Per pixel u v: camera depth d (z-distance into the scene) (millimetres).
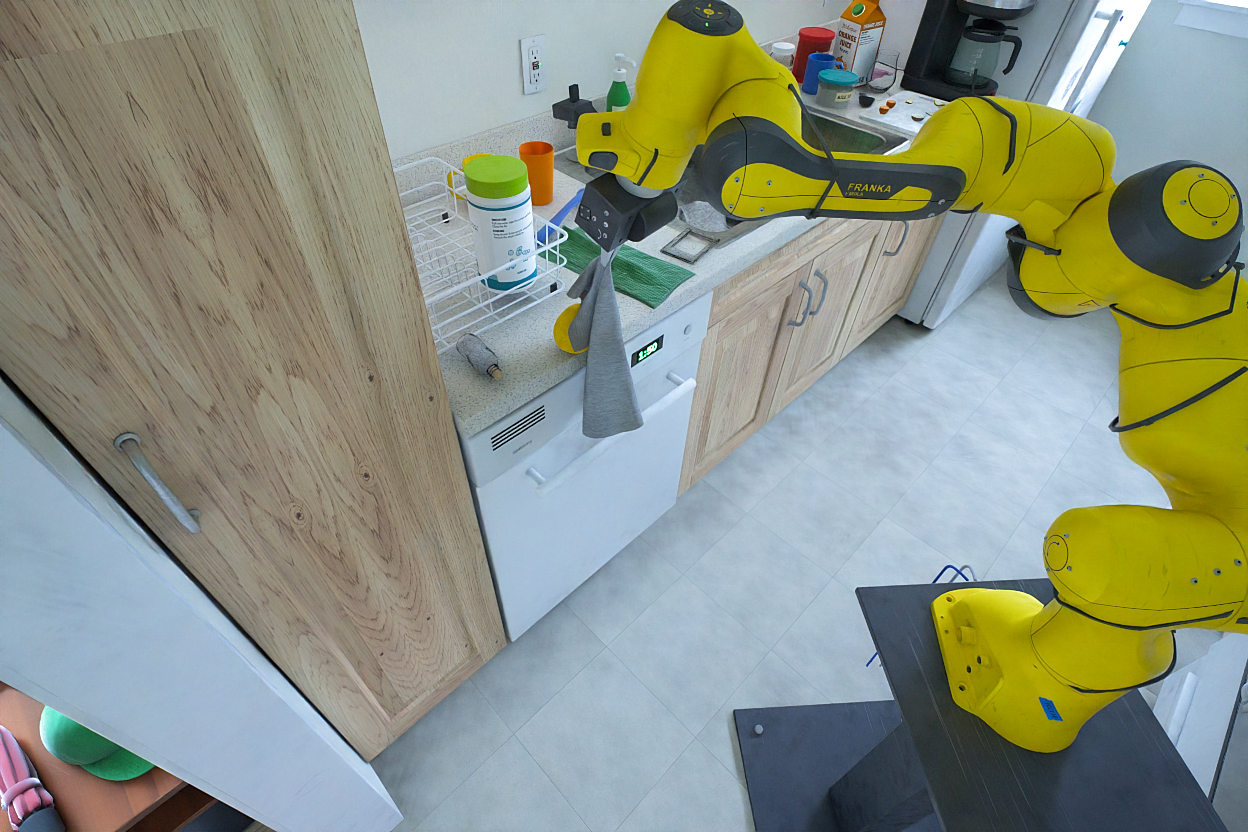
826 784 1380
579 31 1430
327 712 1093
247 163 544
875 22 1805
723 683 1542
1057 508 1946
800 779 1386
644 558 1785
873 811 1160
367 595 997
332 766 991
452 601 1209
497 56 1318
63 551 501
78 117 450
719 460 1892
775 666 1575
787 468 2033
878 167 577
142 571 562
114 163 479
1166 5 2244
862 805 1205
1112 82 2452
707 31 559
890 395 2290
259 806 903
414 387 826
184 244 543
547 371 979
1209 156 2359
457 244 1198
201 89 493
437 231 1231
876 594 928
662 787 1379
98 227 494
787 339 1750
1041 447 2126
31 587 499
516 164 978
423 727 1454
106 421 574
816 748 1431
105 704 612
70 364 529
